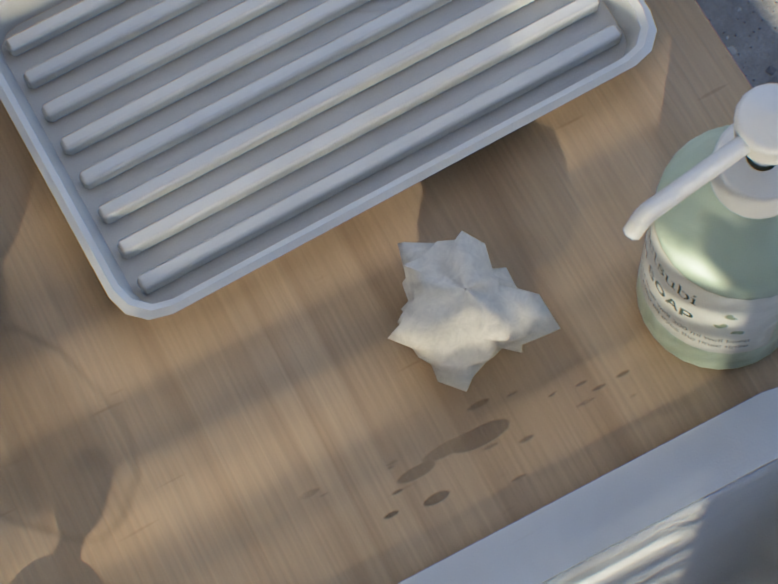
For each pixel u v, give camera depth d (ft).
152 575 2.837
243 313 2.970
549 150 3.049
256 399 2.923
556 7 3.118
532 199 3.021
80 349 2.957
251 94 3.051
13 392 2.937
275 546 2.847
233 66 3.075
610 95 3.078
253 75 3.091
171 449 2.901
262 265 2.932
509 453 2.885
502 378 2.925
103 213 2.990
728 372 2.919
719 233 2.602
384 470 2.881
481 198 3.024
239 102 3.049
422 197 3.027
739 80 3.081
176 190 3.027
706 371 2.920
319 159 3.039
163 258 2.990
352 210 2.954
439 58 3.093
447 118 3.028
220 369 2.941
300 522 2.858
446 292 2.823
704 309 2.720
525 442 2.890
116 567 2.842
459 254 2.848
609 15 3.111
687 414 2.899
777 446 2.851
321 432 2.903
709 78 3.084
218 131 3.060
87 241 2.948
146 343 2.958
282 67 3.068
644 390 2.913
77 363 2.950
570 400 2.910
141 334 2.963
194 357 2.948
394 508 2.862
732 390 2.909
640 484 2.837
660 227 2.670
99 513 2.870
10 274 3.001
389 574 2.829
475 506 2.860
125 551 2.850
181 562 2.842
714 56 3.096
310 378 2.932
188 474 2.887
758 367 2.920
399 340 2.842
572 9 3.086
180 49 3.085
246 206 3.015
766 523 3.050
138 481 2.885
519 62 3.087
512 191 3.027
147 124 3.067
